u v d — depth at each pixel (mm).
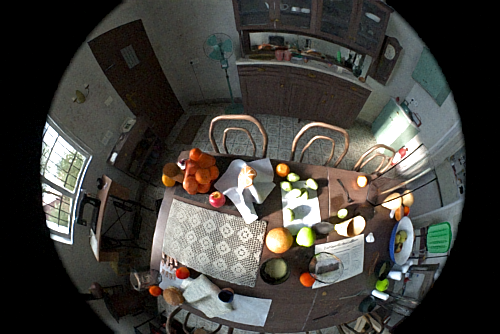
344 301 235
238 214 492
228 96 1956
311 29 571
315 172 548
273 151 1518
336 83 952
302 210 477
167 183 512
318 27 521
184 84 1703
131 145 890
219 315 268
